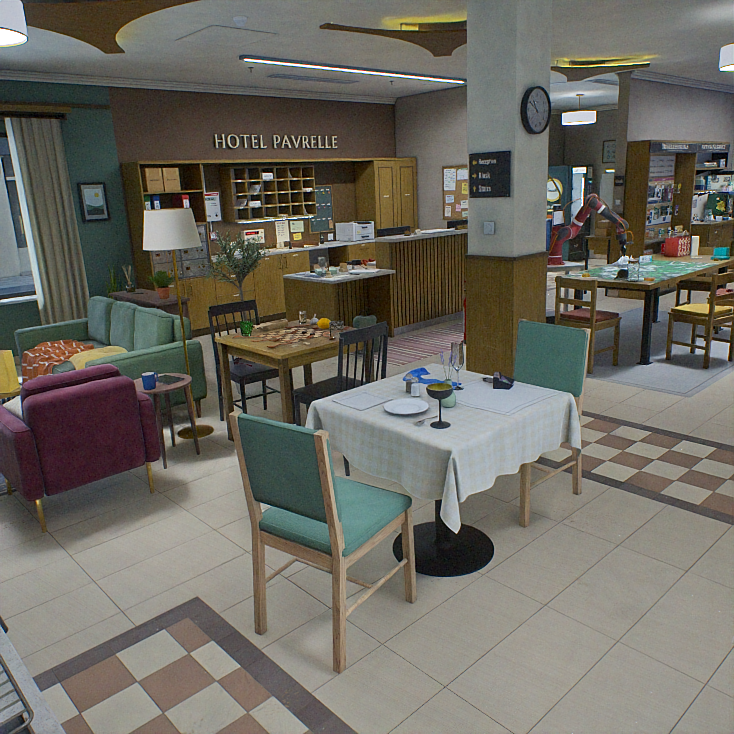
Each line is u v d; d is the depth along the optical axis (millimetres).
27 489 3252
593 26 5685
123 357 4487
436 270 7623
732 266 10427
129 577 2961
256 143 8384
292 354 3840
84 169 7013
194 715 2161
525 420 2622
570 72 7566
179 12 4622
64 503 3711
